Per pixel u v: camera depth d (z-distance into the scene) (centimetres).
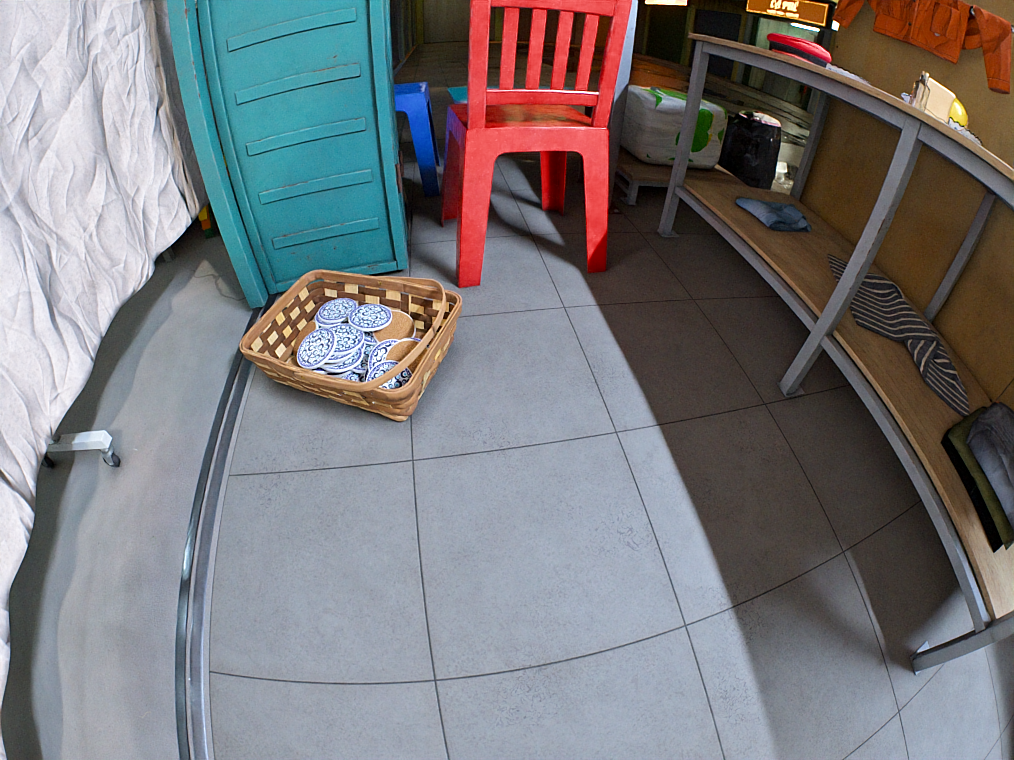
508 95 79.6
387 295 95.6
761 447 79.3
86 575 47.9
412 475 73.9
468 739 43.5
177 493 65.7
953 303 75.1
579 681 50.1
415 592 59.2
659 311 109.1
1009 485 34.9
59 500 57.2
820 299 81.5
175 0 38.9
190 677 41.8
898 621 48.2
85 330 48.3
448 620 56.4
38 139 27.5
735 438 80.9
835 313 70.0
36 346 34.4
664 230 138.1
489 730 44.6
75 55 26.5
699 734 42.3
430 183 152.1
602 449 79.0
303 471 72.7
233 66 60.7
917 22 43.7
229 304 108.0
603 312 107.5
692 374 93.4
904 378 64.5
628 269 122.6
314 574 59.4
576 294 112.4
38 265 33.6
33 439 33.6
